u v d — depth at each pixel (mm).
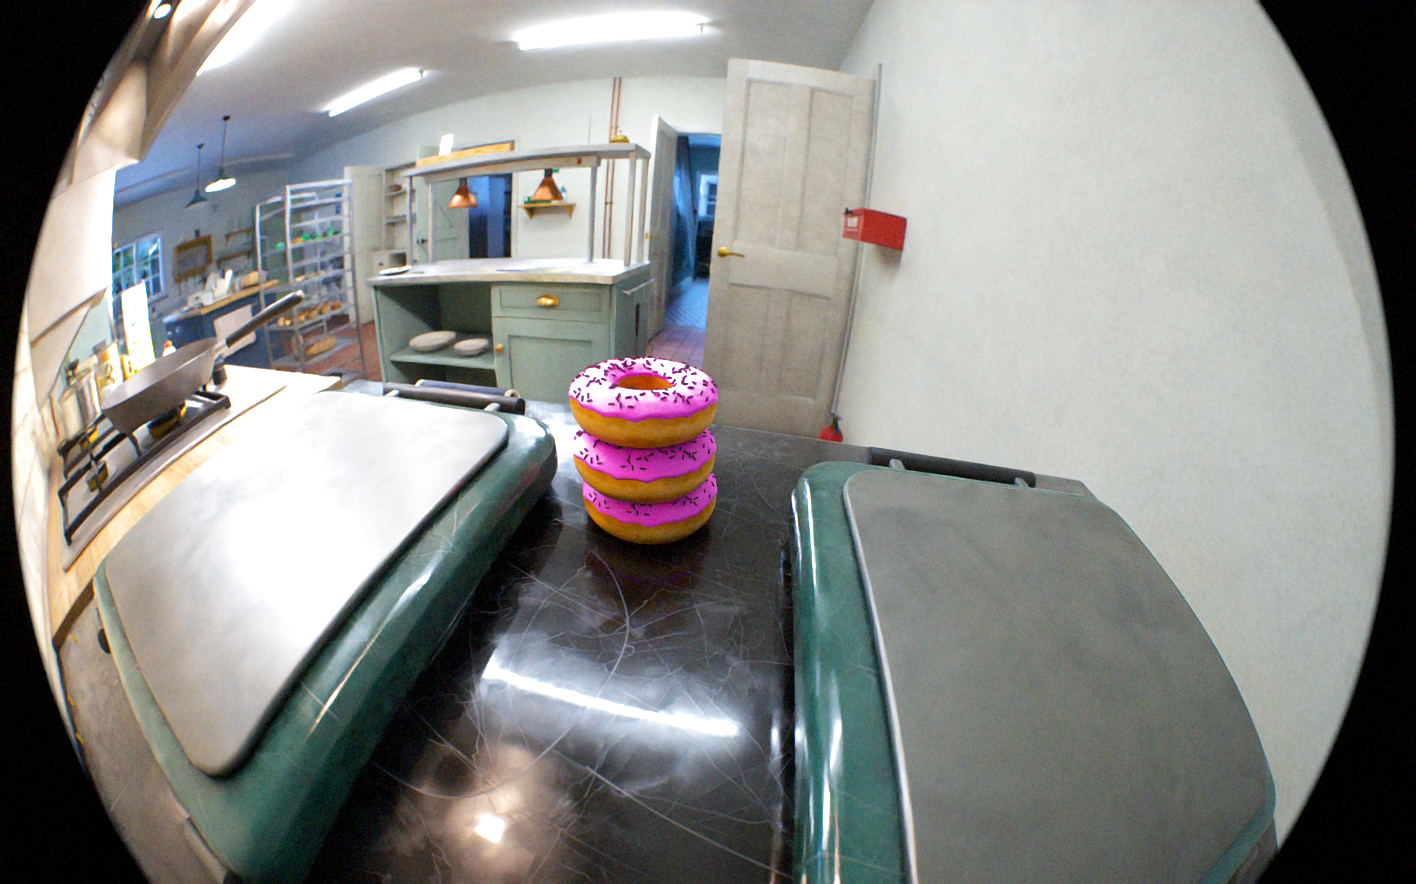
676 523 299
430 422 319
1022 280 682
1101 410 458
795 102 1821
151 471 214
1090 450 479
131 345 331
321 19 1038
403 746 149
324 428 290
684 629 248
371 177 3904
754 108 1871
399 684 154
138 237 1445
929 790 113
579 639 233
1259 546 147
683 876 125
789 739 188
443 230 4101
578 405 275
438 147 3593
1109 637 162
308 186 1560
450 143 1531
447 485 249
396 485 241
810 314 2300
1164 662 134
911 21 1117
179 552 127
